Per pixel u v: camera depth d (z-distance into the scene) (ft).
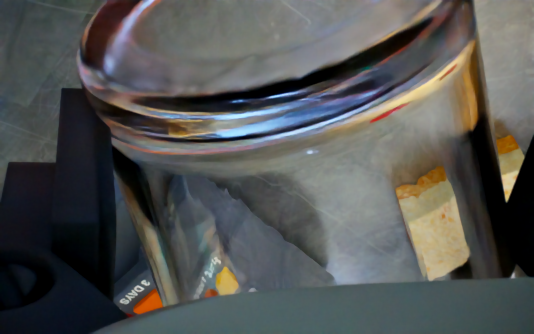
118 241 1.430
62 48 1.329
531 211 0.426
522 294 0.171
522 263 0.434
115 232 0.250
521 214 0.436
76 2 1.270
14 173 0.308
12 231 0.270
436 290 0.167
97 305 0.214
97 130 0.310
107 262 0.254
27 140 1.463
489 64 1.473
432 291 0.167
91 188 0.258
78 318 0.208
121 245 1.439
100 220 0.250
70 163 0.272
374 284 0.166
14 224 0.275
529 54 1.469
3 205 0.285
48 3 1.265
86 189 0.257
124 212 1.377
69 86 1.387
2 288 0.222
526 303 0.168
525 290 0.173
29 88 1.379
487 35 1.424
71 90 0.334
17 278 0.222
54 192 0.252
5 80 1.361
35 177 0.308
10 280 0.226
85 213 0.243
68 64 1.353
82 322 0.206
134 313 1.455
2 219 0.277
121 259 1.467
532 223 0.425
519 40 1.442
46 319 0.205
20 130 1.444
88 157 0.279
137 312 1.433
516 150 1.569
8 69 1.346
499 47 1.447
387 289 0.165
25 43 1.313
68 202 0.248
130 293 1.408
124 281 1.425
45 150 1.486
